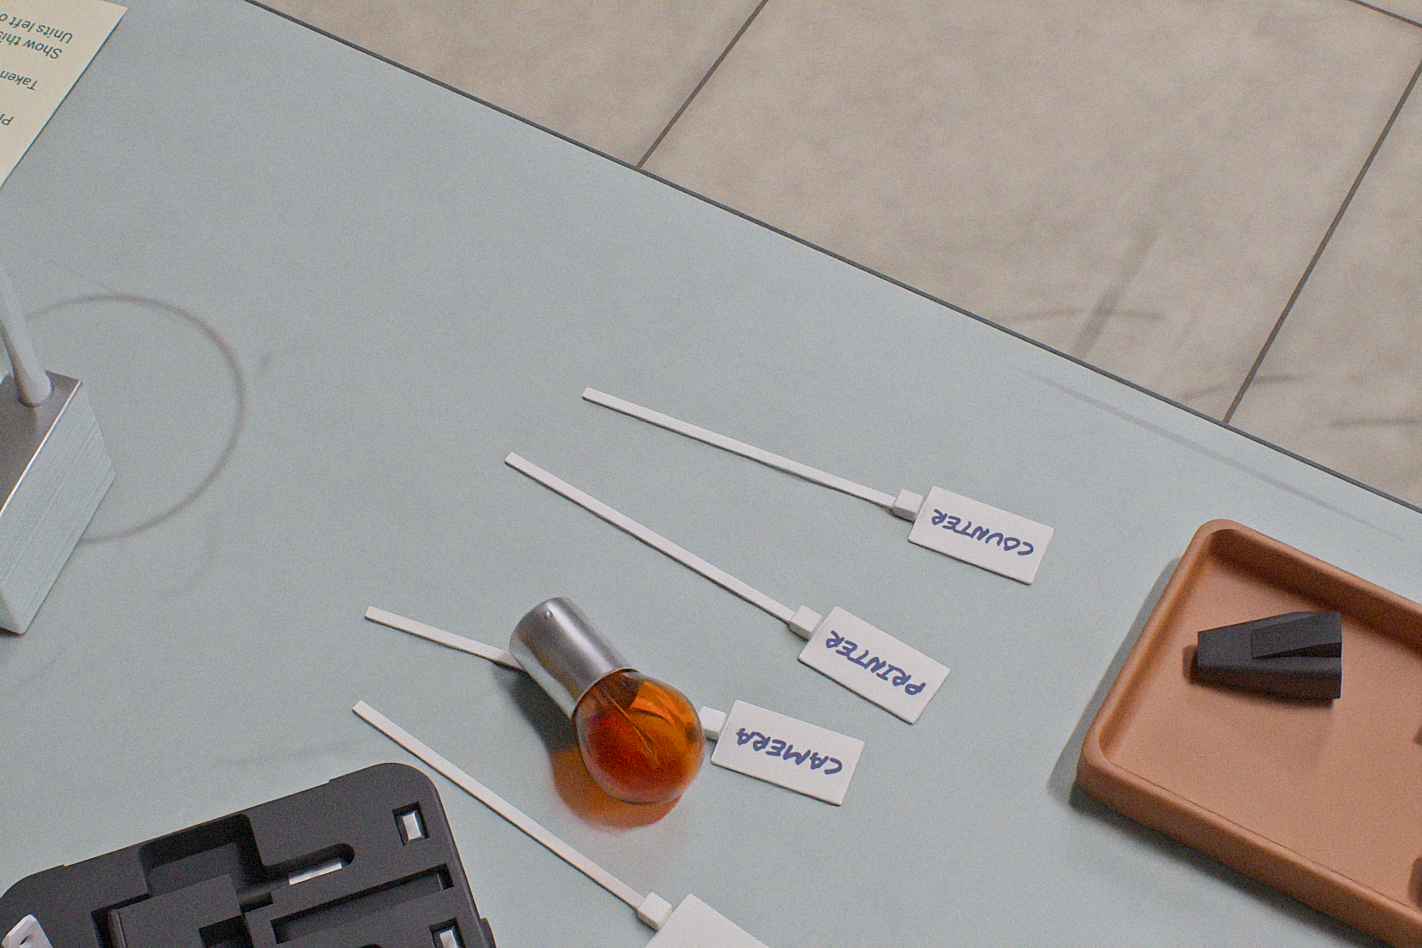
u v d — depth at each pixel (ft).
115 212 1.776
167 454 1.659
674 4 5.412
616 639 1.576
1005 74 5.289
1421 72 5.280
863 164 5.153
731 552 1.612
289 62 1.855
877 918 1.469
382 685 1.560
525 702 1.552
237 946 1.354
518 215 1.770
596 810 1.510
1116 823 1.502
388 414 1.675
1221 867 1.485
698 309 1.722
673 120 5.226
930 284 4.977
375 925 1.328
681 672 1.563
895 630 1.578
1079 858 1.489
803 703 1.550
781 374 1.690
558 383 1.688
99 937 1.340
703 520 1.626
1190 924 1.465
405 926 1.328
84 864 1.350
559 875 1.487
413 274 1.742
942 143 5.183
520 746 1.535
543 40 5.357
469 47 5.348
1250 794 1.501
